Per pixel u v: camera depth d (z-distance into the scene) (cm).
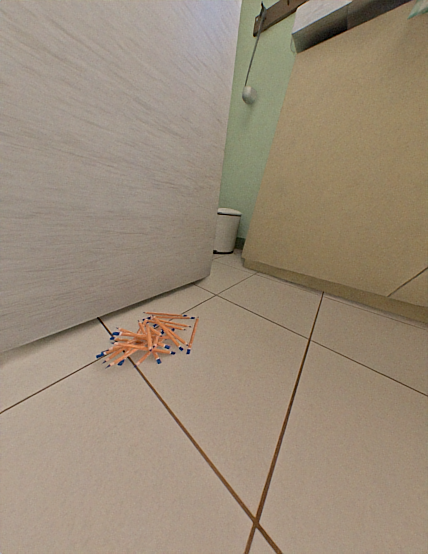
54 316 25.8
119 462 16.5
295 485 16.2
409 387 27.6
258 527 13.8
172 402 22.1
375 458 18.6
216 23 21.2
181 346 30.4
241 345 33.0
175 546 12.7
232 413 21.5
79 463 16.2
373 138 34.2
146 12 16.5
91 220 22.6
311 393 25.1
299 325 41.1
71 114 16.4
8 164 15.2
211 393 23.7
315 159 41.7
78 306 27.9
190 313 41.6
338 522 14.4
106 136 19.2
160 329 32.6
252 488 15.7
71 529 12.9
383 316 49.3
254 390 24.6
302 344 34.9
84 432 18.4
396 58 28.3
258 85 72.1
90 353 28.0
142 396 22.5
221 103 27.5
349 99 33.7
